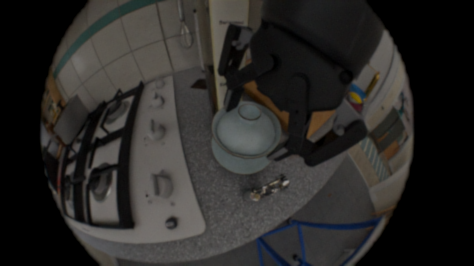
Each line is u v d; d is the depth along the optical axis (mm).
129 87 369
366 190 626
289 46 53
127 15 167
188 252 92
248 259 514
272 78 75
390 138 584
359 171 828
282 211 129
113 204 113
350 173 852
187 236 105
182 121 245
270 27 54
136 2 148
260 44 67
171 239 99
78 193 80
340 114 50
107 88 306
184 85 347
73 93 186
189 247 98
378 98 290
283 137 212
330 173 154
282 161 181
